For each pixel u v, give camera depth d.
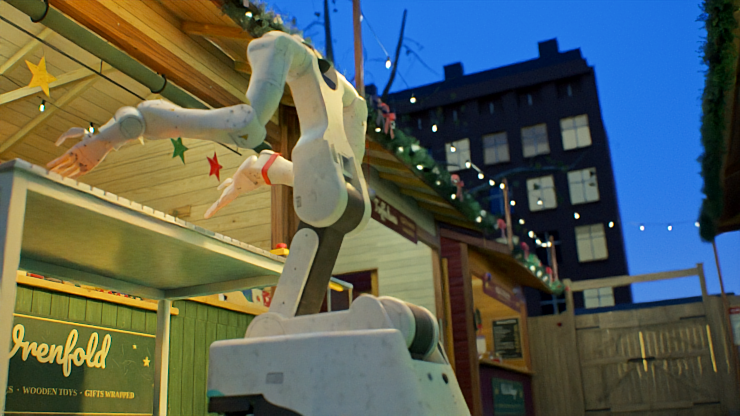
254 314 4.407
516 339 12.132
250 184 2.500
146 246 2.334
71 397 3.000
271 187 5.035
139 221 1.977
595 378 11.626
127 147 5.781
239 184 2.497
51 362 2.935
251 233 5.038
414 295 8.154
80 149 1.930
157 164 5.591
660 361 11.286
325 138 2.042
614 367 11.550
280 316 1.942
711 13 3.441
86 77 4.425
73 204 1.770
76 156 1.935
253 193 5.124
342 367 1.678
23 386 2.787
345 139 2.170
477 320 8.941
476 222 7.597
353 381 1.658
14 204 1.605
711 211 6.478
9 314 1.544
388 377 1.655
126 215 1.934
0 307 1.526
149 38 3.897
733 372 10.792
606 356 11.647
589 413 11.500
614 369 11.542
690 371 11.066
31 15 3.269
